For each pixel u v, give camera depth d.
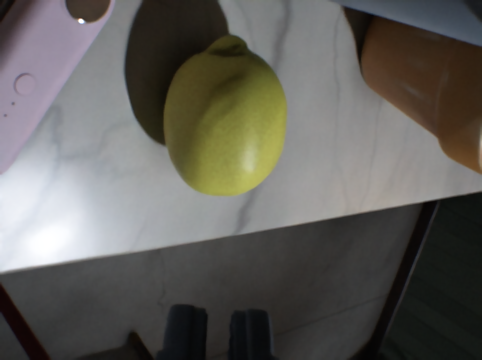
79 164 0.329
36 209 0.322
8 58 0.250
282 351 2.443
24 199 0.315
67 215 0.338
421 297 2.783
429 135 0.590
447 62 0.375
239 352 0.143
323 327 2.597
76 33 0.265
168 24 0.328
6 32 0.248
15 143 0.269
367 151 0.524
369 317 2.888
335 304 2.577
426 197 0.647
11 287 1.405
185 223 0.407
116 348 1.752
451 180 0.674
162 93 0.346
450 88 0.371
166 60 0.338
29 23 0.249
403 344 2.876
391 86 0.434
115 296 1.656
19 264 0.330
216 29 0.352
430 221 2.719
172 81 0.323
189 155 0.316
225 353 2.161
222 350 2.138
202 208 0.412
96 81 0.313
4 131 0.263
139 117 0.343
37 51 0.257
